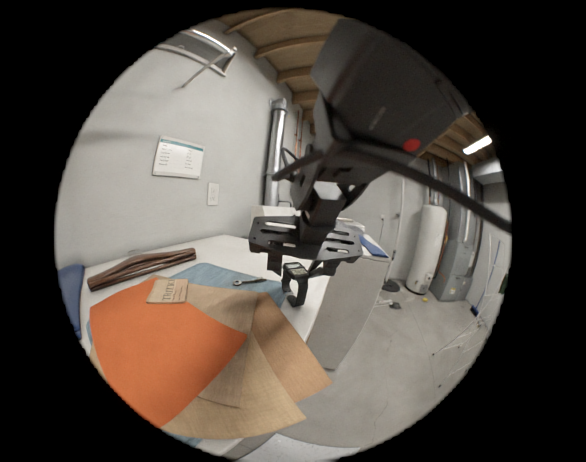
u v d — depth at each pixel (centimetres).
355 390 46.5
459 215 92.5
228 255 46.6
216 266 36.8
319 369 11.9
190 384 6.2
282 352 14.0
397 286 183.6
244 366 10.7
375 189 208.4
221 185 69.2
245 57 39.7
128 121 14.6
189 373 7.5
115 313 8.5
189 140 44.0
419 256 155.3
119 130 13.1
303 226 15.8
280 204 138.5
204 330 14.5
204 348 11.7
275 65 65.5
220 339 13.7
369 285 54.3
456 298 93.7
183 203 51.0
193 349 10.9
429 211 136.0
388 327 103.2
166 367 6.8
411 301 137.8
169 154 37.7
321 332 67.8
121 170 21.5
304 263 45.9
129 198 27.8
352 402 36.9
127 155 21.6
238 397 6.6
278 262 19.3
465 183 72.3
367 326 111.7
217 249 51.2
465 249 85.0
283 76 76.0
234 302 21.8
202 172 56.2
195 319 15.9
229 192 75.8
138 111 16.0
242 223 91.7
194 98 34.9
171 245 48.4
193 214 57.1
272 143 92.6
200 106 40.1
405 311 121.0
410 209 183.9
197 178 54.0
